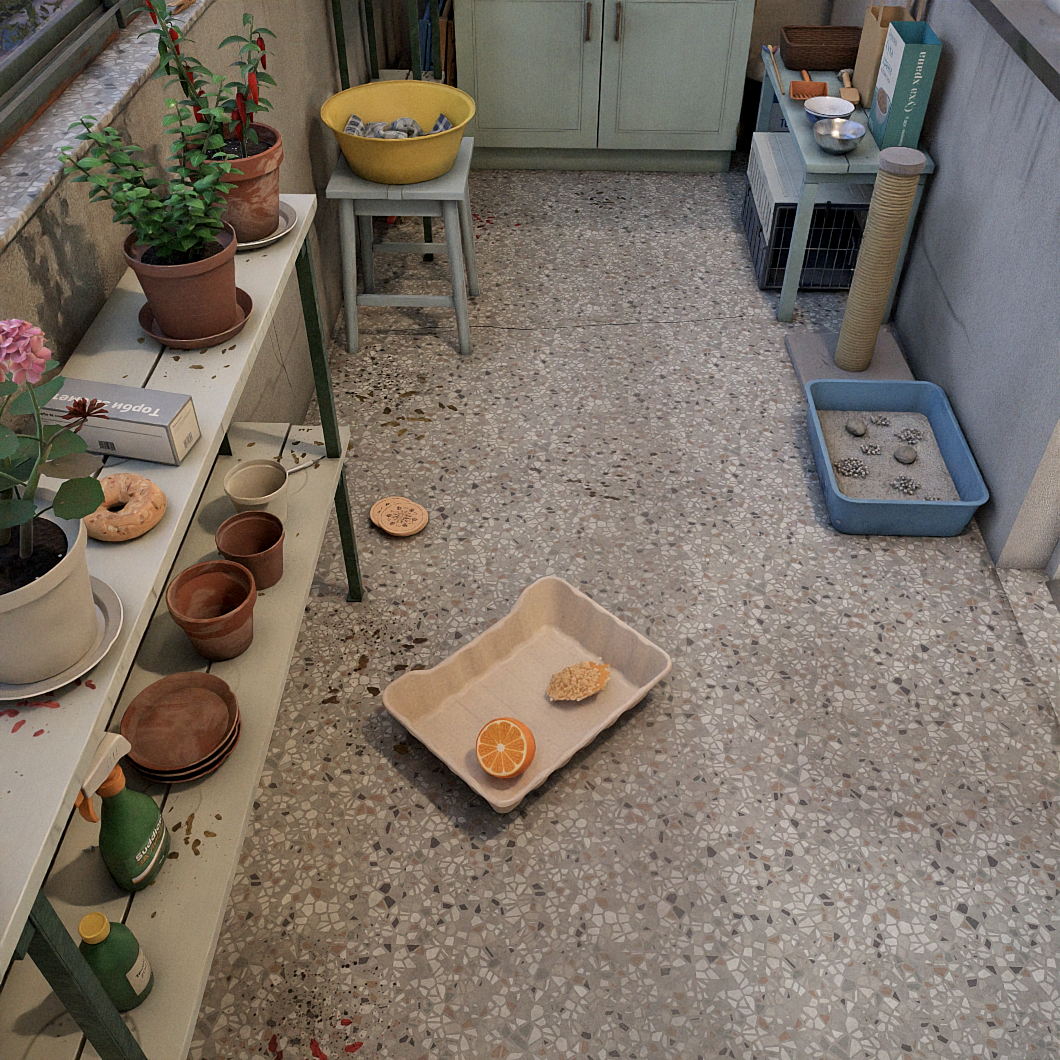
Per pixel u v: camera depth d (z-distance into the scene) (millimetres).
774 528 2217
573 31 3170
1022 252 2038
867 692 1894
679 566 2133
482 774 1764
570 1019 1469
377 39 3337
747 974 1516
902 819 1703
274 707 1425
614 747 1807
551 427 2478
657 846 1668
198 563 1480
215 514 1713
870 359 2596
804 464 2374
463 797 1734
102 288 1384
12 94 1268
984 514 2188
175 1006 1128
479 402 2552
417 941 1553
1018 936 1557
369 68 3214
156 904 1214
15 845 782
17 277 1167
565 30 3169
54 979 840
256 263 1433
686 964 1527
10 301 1154
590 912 1586
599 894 1608
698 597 2069
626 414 2515
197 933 1189
